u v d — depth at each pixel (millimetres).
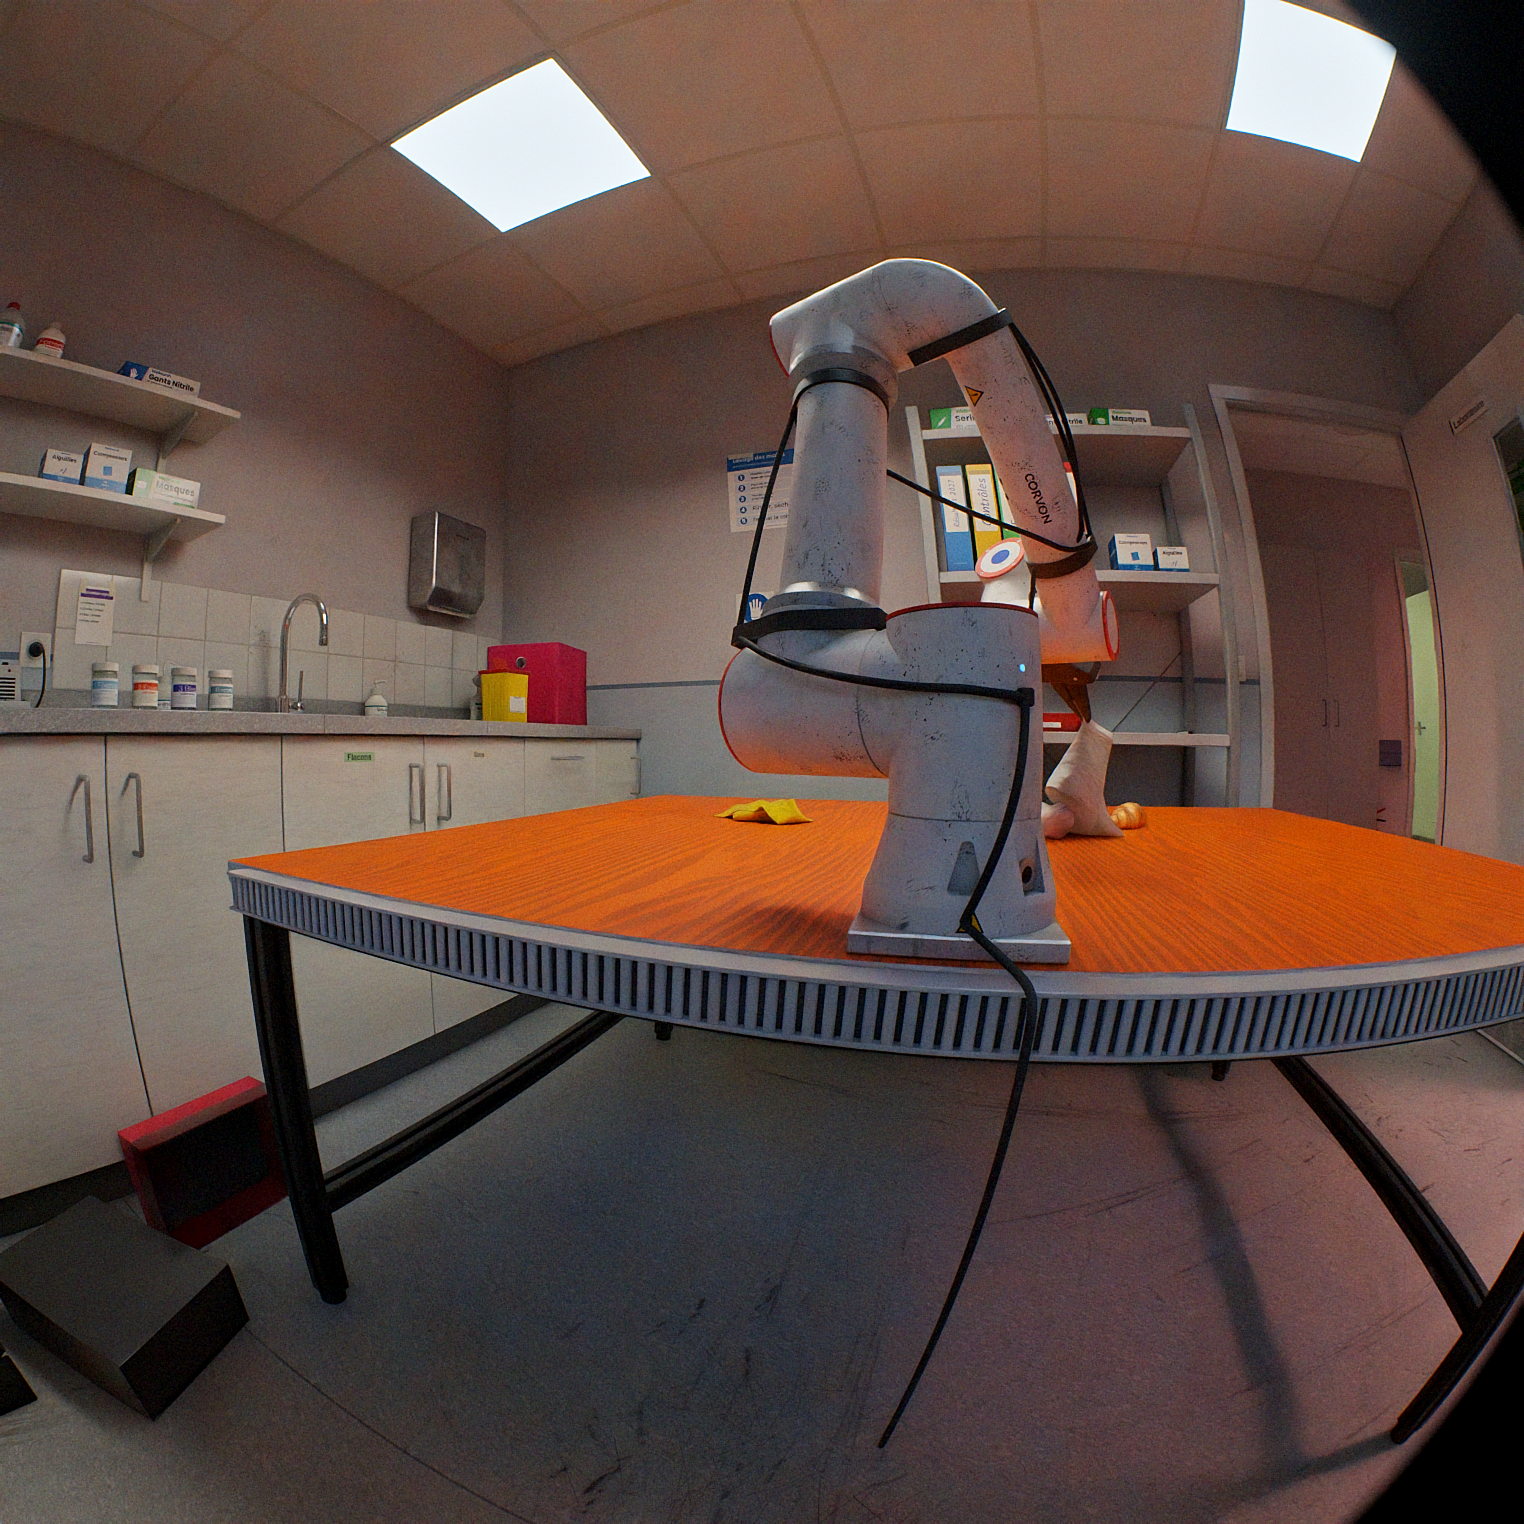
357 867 720
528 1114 1402
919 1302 702
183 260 1358
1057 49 630
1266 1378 246
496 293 2160
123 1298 528
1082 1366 460
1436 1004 144
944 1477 369
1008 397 488
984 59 770
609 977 443
